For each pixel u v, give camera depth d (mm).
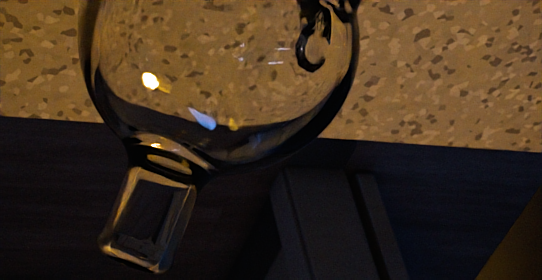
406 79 240
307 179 1739
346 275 1601
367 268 1629
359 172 1813
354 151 1762
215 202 1780
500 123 263
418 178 1872
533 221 85
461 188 1932
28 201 1657
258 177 1754
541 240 83
